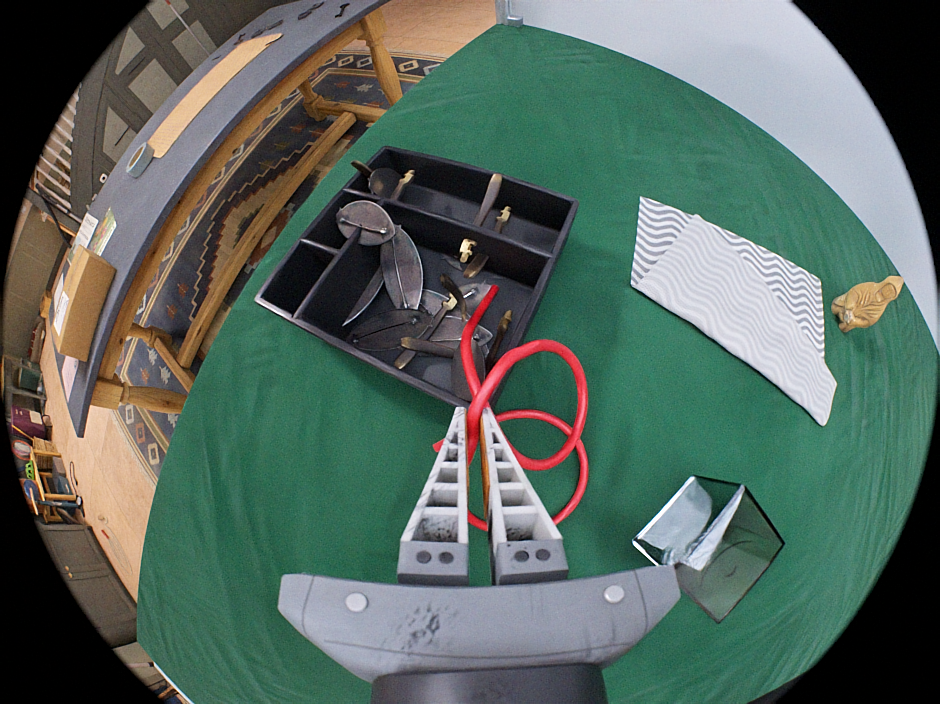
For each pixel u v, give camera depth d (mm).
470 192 299
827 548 191
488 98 353
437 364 282
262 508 273
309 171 1394
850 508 195
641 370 269
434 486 124
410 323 266
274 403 294
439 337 280
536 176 319
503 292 290
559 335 282
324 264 279
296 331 308
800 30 123
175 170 598
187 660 223
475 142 337
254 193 1518
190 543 269
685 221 293
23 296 1428
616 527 242
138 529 1174
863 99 116
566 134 330
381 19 832
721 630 197
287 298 253
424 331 267
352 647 60
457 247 279
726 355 262
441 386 278
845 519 193
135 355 1407
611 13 304
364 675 59
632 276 285
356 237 242
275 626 242
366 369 292
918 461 161
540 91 350
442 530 115
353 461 276
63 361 539
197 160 591
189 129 644
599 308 284
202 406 303
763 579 203
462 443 149
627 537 239
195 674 216
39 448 1130
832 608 156
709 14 211
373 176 257
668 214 296
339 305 259
